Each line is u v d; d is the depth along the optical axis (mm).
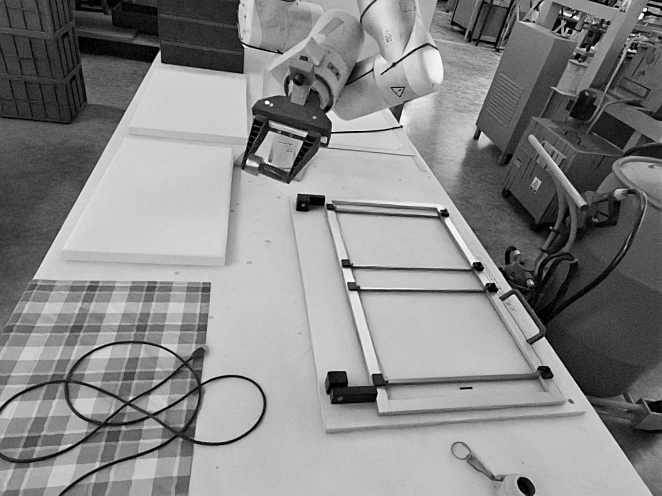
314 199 1111
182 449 591
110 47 4194
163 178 1075
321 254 971
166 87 1548
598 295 1492
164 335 734
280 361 737
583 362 1613
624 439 1677
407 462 637
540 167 2756
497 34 8374
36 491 521
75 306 747
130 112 1389
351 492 589
